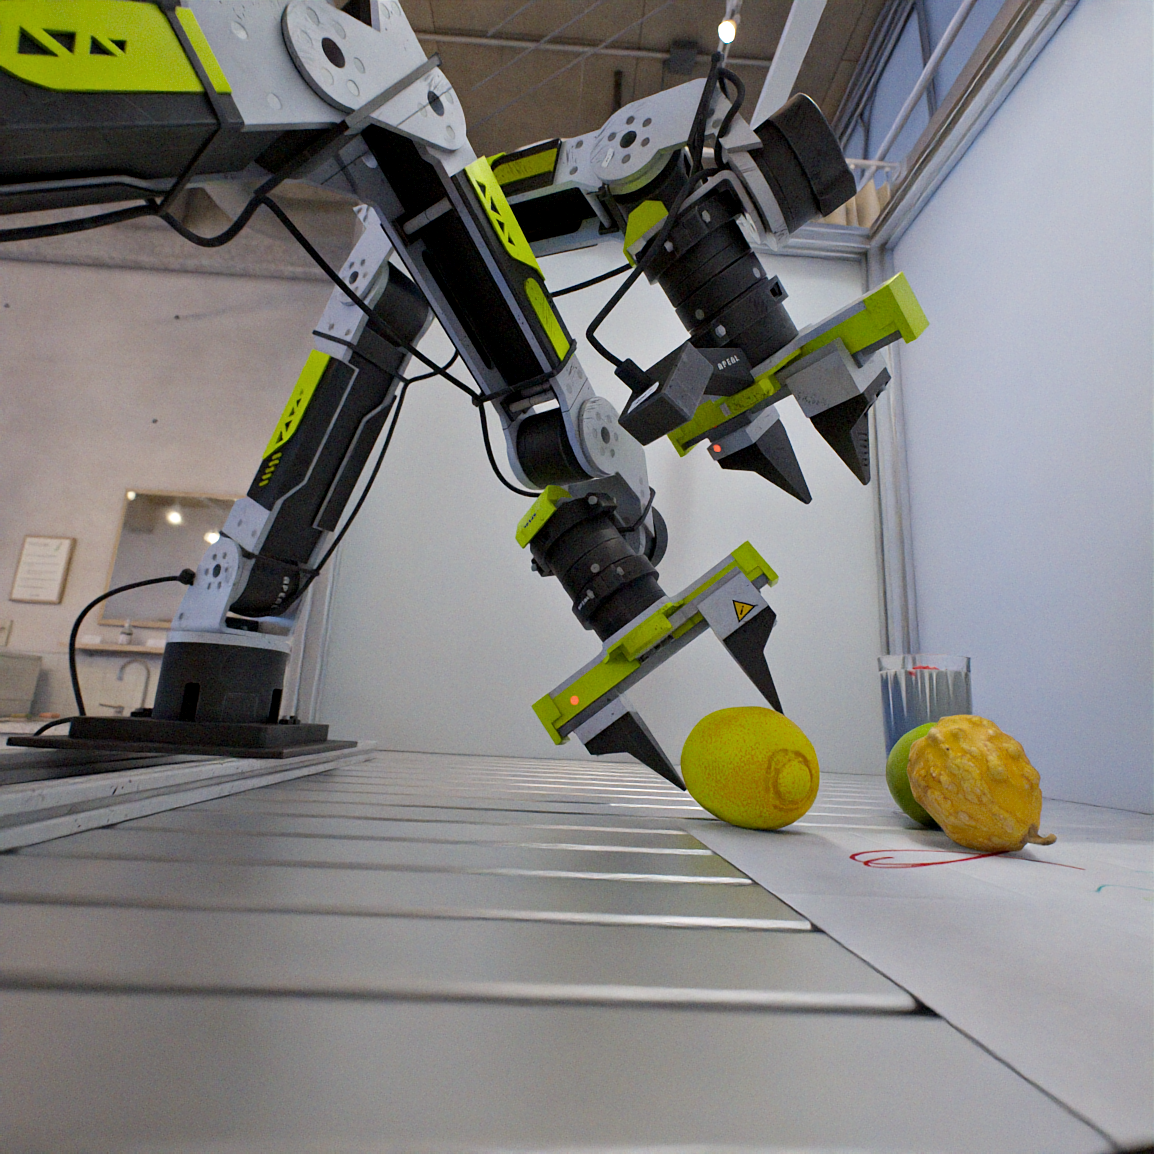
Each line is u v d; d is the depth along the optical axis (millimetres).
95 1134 85
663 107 382
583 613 430
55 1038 109
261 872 222
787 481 436
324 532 552
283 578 539
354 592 969
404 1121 92
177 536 3108
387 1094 98
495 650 963
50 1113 89
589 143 414
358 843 278
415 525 997
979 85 843
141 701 2872
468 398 1050
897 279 331
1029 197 793
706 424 453
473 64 2894
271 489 507
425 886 215
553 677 960
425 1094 98
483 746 932
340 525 963
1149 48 639
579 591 434
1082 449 690
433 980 140
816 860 291
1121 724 623
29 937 152
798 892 232
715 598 412
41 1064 101
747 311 369
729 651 416
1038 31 775
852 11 2602
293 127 276
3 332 3331
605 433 451
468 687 949
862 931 189
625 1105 98
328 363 505
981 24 2020
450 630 965
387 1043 113
